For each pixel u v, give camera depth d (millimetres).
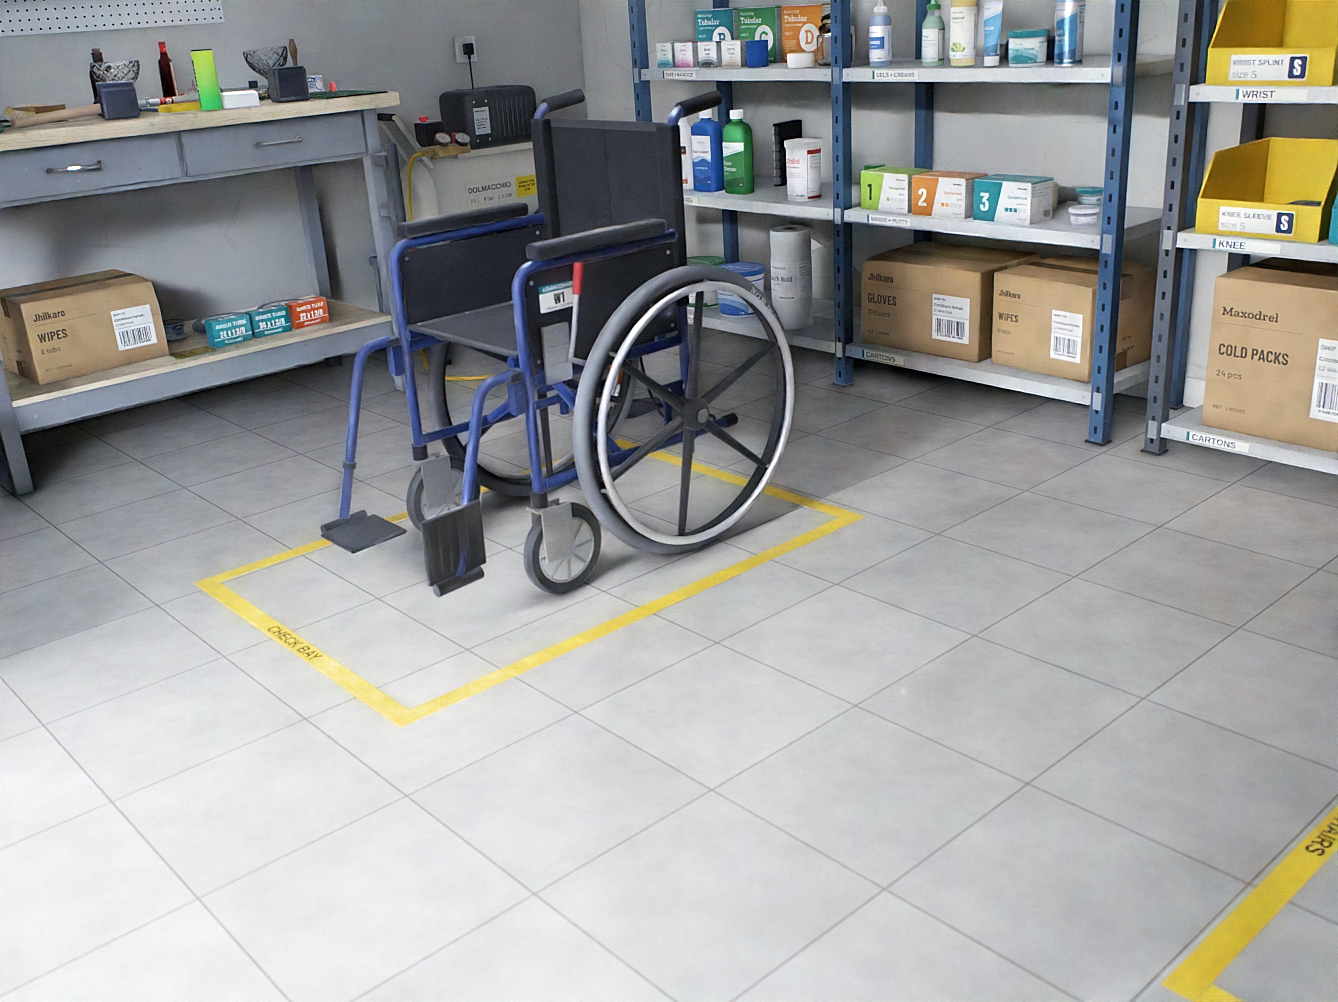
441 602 2590
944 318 3527
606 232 2424
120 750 2132
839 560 2662
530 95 4408
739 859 1766
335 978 1595
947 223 3366
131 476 3437
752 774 1955
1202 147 3197
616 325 2454
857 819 1834
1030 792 1869
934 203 3415
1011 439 3289
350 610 2580
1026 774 1912
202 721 2204
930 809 1846
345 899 1737
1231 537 2651
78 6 3676
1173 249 2943
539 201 2873
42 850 1883
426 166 4244
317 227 4232
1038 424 3385
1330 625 2279
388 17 4338
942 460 3177
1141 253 3432
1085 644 2269
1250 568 2511
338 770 2035
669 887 1719
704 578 2619
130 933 1698
